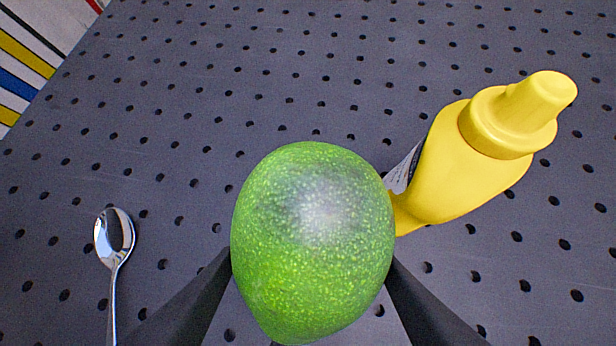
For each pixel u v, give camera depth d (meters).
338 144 0.301
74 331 0.232
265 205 0.062
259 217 0.062
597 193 0.261
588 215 0.252
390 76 0.342
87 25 1.165
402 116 0.313
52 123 0.337
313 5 0.415
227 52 0.378
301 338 0.074
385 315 0.225
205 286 0.066
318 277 0.058
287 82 0.347
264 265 0.061
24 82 0.961
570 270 0.232
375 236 0.061
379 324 0.222
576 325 0.215
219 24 0.406
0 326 0.237
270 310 0.065
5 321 0.238
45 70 1.023
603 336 0.210
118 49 0.393
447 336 0.053
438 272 0.237
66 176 0.302
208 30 0.401
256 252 0.062
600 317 0.216
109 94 0.354
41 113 0.346
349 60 0.358
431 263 0.241
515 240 0.253
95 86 0.362
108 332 0.215
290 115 0.323
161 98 0.346
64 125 0.335
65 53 1.115
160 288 0.244
